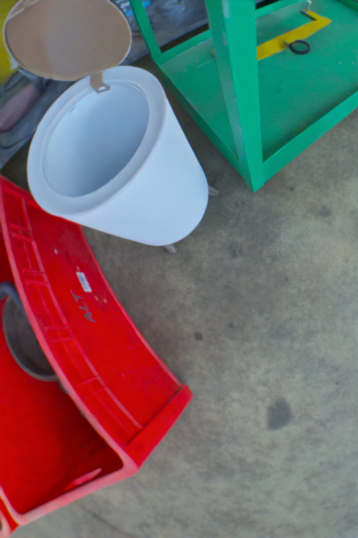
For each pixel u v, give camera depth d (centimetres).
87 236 53.3
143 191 26.1
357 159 72.0
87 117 34.4
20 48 17.5
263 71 58.8
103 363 25.5
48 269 30.1
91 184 38.2
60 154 30.1
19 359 19.4
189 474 24.1
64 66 25.1
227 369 42.8
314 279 55.1
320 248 58.9
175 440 30.1
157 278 51.4
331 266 56.9
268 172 49.5
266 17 71.3
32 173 22.0
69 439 15.8
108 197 22.0
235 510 18.1
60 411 20.9
